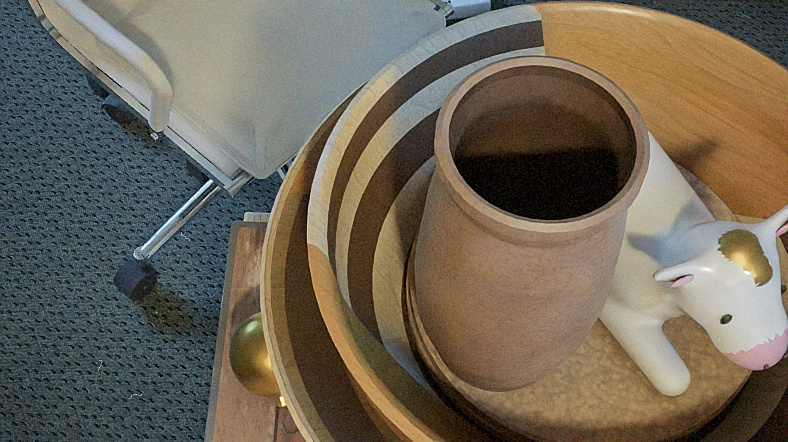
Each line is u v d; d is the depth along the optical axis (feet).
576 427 1.873
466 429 1.940
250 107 5.127
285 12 5.448
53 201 6.798
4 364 6.208
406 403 1.866
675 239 1.770
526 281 1.457
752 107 2.096
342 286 1.914
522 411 1.887
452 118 1.441
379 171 2.091
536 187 1.763
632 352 1.895
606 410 1.890
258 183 6.885
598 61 2.190
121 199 6.811
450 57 2.092
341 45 5.336
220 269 6.551
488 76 1.463
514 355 1.636
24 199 6.804
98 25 4.768
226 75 5.229
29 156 6.978
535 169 1.713
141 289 6.350
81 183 6.872
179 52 5.303
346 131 1.938
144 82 5.334
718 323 1.695
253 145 5.056
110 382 6.155
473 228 1.422
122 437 5.983
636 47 2.147
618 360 1.939
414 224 2.166
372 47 5.341
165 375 6.181
